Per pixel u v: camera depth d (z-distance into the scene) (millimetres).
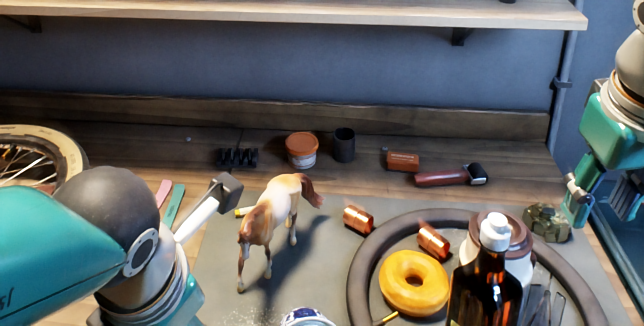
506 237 583
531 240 733
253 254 868
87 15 919
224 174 478
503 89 1122
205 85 1184
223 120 1187
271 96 1179
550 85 1109
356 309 753
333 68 1140
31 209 266
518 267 718
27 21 1165
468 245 755
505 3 906
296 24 1110
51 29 1167
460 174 1010
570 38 1048
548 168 1059
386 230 885
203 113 1185
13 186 284
